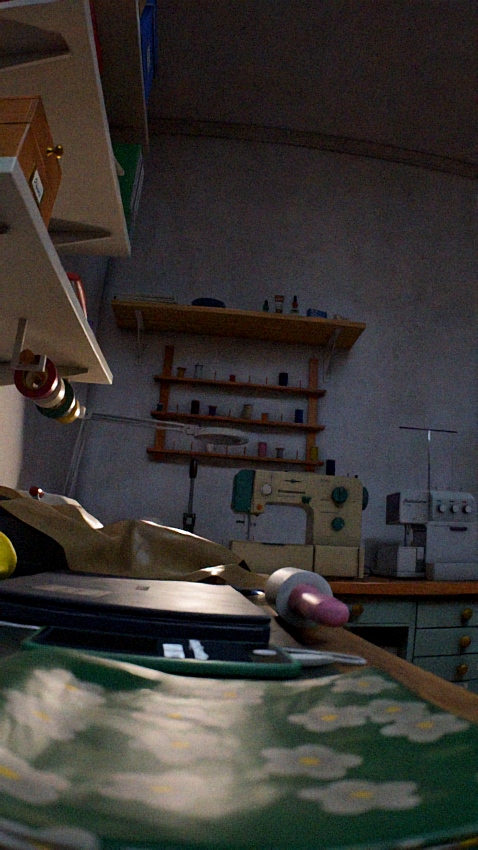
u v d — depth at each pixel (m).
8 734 0.119
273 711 0.189
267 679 0.273
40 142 0.542
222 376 2.074
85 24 0.572
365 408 2.083
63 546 0.659
